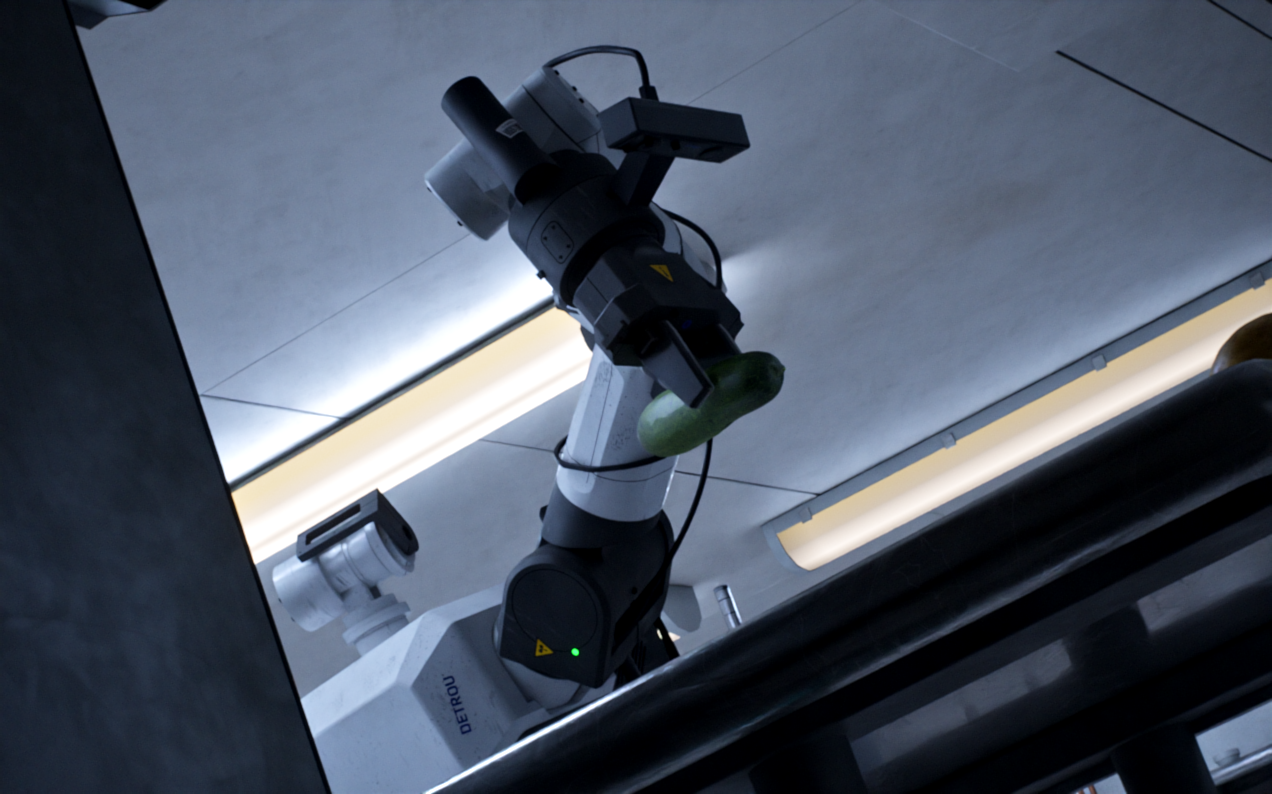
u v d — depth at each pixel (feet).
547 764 4.598
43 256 4.570
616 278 6.729
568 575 8.122
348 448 15.456
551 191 6.868
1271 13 14.786
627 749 4.529
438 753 8.319
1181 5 14.290
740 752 4.911
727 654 4.445
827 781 4.868
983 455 19.568
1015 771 6.159
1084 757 6.080
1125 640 5.516
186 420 4.657
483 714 8.308
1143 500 4.119
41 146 4.694
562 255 6.825
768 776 4.897
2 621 4.127
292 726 4.510
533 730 8.393
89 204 4.721
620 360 6.719
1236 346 4.795
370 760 8.491
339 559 8.728
